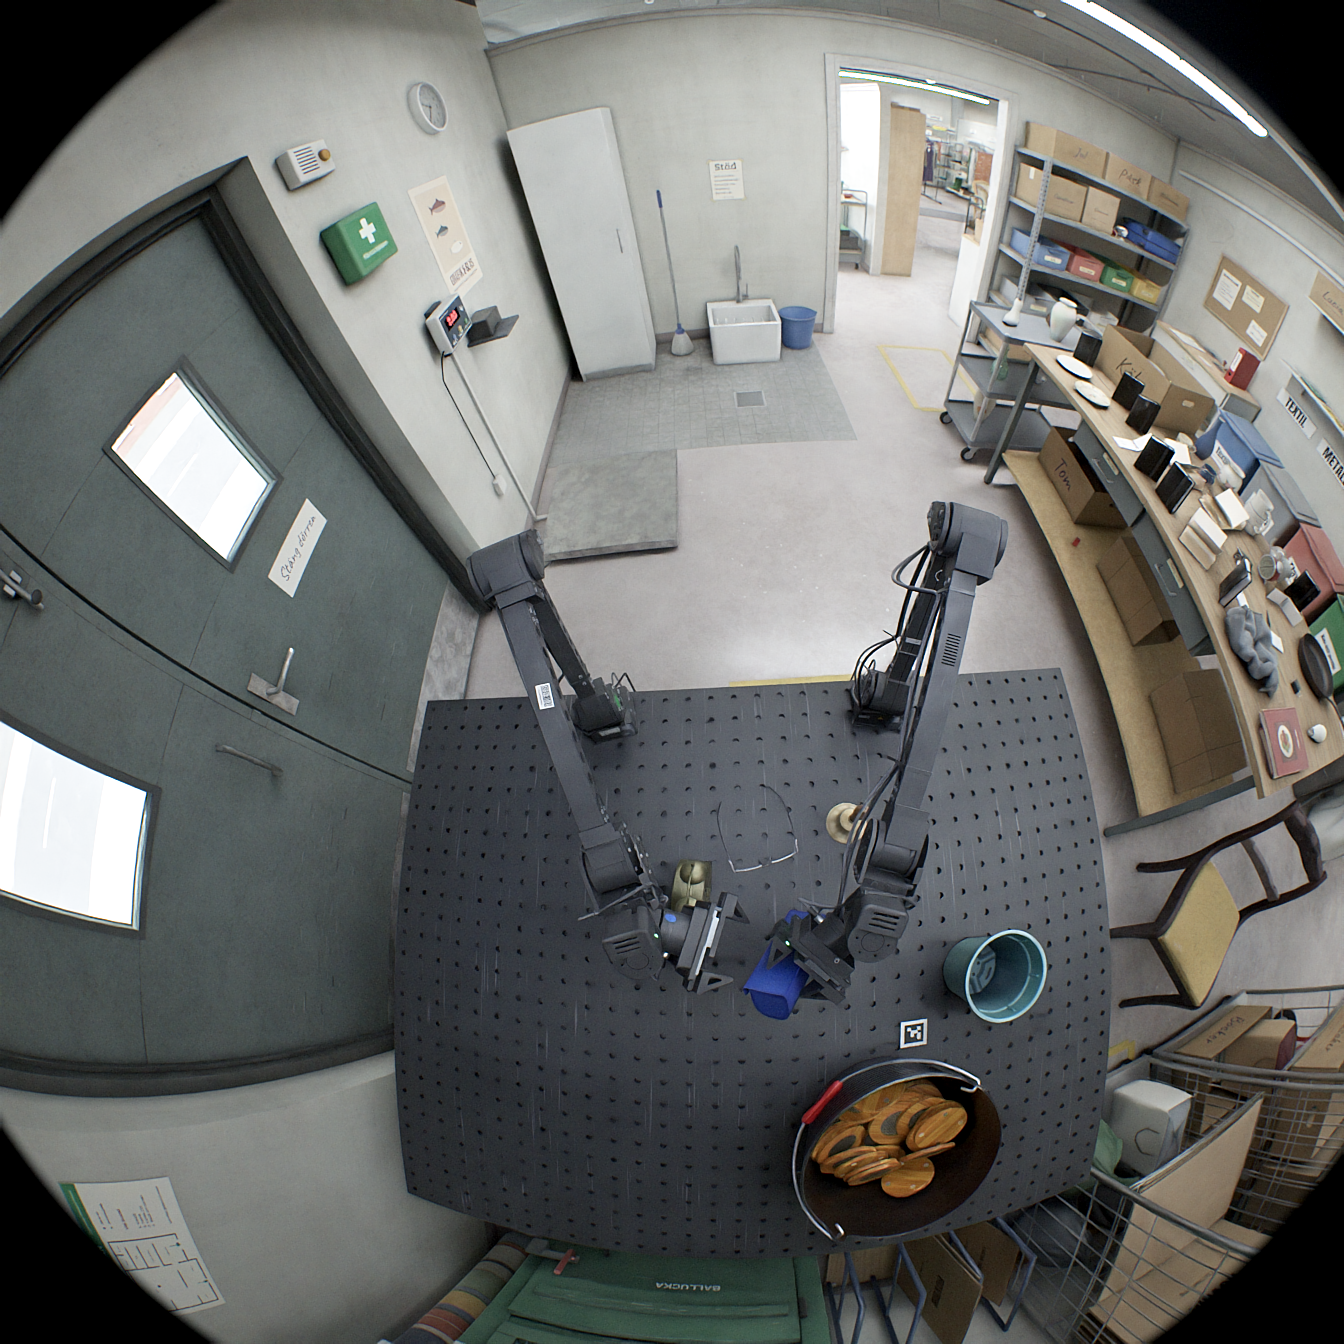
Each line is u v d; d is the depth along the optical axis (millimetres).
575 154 1647
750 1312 449
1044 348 1537
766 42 1130
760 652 2044
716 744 1007
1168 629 1526
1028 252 1924
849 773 943
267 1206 332
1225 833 1296
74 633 440
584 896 901
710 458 2614
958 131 5171
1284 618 831
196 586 780
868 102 2147
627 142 1846
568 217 2024
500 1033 785
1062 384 1402
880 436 2565
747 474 2521
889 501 2331
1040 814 837
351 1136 705
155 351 503
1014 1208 433
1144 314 2110
